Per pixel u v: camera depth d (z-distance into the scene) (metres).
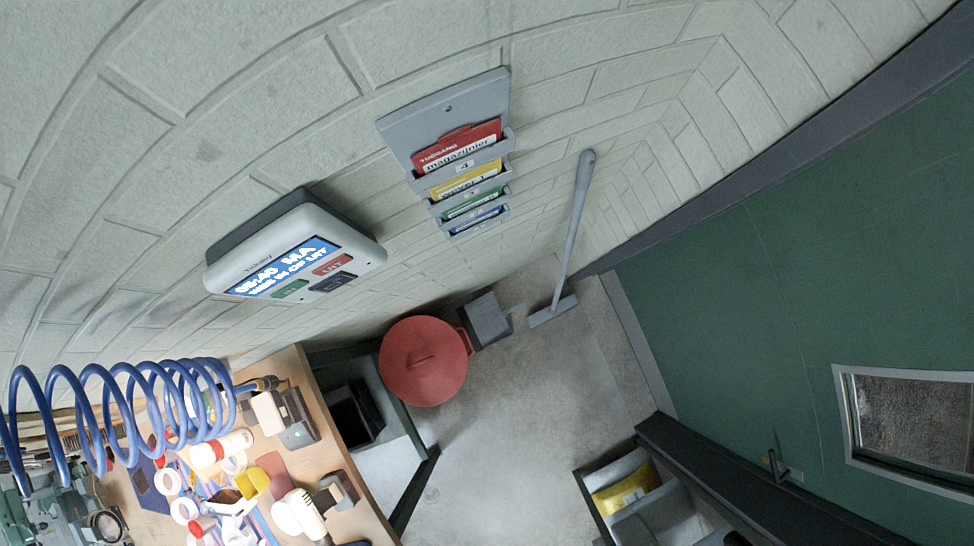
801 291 0.499
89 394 0.331
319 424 0.825
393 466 1.641
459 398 1.695
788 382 0.599
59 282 0.133
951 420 1.358
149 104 0.110
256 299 0.447
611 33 0.256
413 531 1.576
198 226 0.228
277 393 0.755
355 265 0.398
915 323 0.241
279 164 0.229
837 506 0.426
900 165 0.219
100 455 0.141
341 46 0.163
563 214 0.947
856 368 0.381
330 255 0.331
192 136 0.151
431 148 0.289
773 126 0.308
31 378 0.090
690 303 0.966
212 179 0.195
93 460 0.152
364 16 0.151
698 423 1.190
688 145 0.490
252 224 0.262
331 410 1.509
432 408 1.689
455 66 0.229
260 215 0.263
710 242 0.756
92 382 0.307
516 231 0.877
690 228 0.774
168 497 0.767
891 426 1.497
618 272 1.467
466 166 0.336
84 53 0.056
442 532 1.575
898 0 0.081
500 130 0.312
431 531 1.576
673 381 1.316
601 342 1.722
